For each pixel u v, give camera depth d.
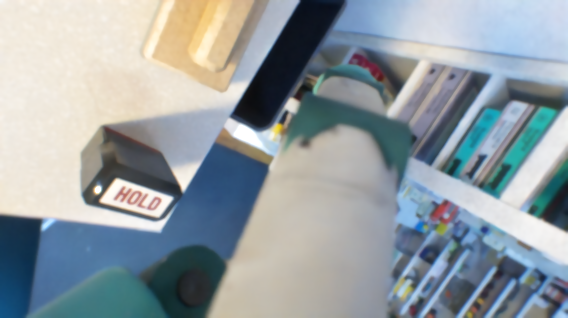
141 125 0.215
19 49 0.161
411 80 0.701
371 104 0.053
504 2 0.448
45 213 0.204
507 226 0.463
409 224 1.779
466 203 0.511
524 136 0.524
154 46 0.179
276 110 0.416
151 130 0.221
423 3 0.555
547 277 2.175
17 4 0.154
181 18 0.180
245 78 0.248
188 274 0.055
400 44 0.727
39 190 0.195
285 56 0.446
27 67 0.166
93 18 0.173
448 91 0.648
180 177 0.253
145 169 0.172
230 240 1.538
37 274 1.042
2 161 0.178
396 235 2.602
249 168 1.400
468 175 0.565
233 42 0.178
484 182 0.540
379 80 0.862
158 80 0.208
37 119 0.178
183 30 0.184
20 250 0.527
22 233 0.559
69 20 0.167
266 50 0.248
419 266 2.684
